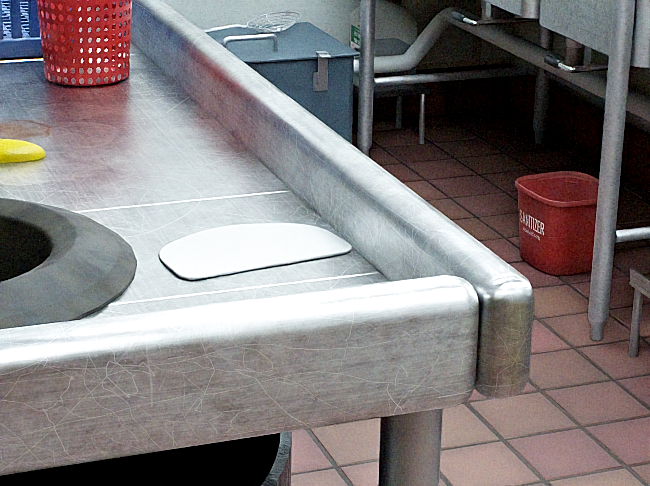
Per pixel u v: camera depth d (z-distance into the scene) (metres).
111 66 1.598
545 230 3.472
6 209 1.172
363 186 1.142
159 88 1.593
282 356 0.911
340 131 4.120
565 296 3.392
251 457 1.336
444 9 4.320
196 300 1.059
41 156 1.358
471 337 0.955
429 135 4.558
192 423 0.905
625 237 3.106
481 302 0.962
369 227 1.128
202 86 1.518
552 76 4.356
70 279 1.046
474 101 4.777
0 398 0.858
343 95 4.088
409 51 4.327
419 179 4.160
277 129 1.310
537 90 4.433
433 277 0.960
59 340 0.866
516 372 0.974
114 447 0.894
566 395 2.926
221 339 0.894
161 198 1.262
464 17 3.604
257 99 1.367
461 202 3.985
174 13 1.678
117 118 1.484
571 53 3.672
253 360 0.905
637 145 4.119
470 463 2.667
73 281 1.046
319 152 1.224
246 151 1.389
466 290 0.948
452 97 4.746
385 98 4.668
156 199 1.260
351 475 2.621
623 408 2.877
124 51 1.608
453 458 2.683
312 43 4.146
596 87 3.564
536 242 3.515
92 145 1.399
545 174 3.615
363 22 4.170
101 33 1.577
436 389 0.957
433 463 1.027
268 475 1.176
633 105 3.420
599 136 4.303
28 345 0.860
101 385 0.877
